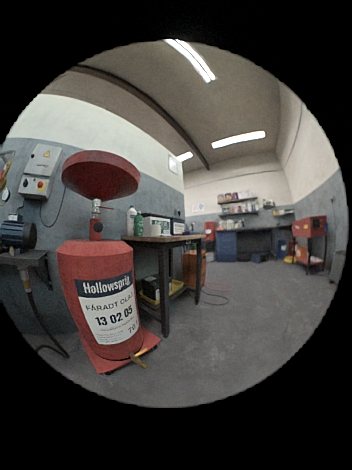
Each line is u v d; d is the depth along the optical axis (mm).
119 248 372
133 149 971
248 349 210
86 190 364
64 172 265
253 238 2486
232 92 675
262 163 2205
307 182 740
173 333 553
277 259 1668
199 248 994
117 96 900
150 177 1163
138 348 301
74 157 241
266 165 2118
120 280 330
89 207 642
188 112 1463
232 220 2866
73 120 392
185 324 653
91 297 241
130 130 923
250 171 2528
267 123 1001
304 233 743
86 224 620
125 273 360
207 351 327
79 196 579
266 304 572
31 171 208
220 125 1674
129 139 921
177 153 2970
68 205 515
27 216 263
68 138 423
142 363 194
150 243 640
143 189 1072
